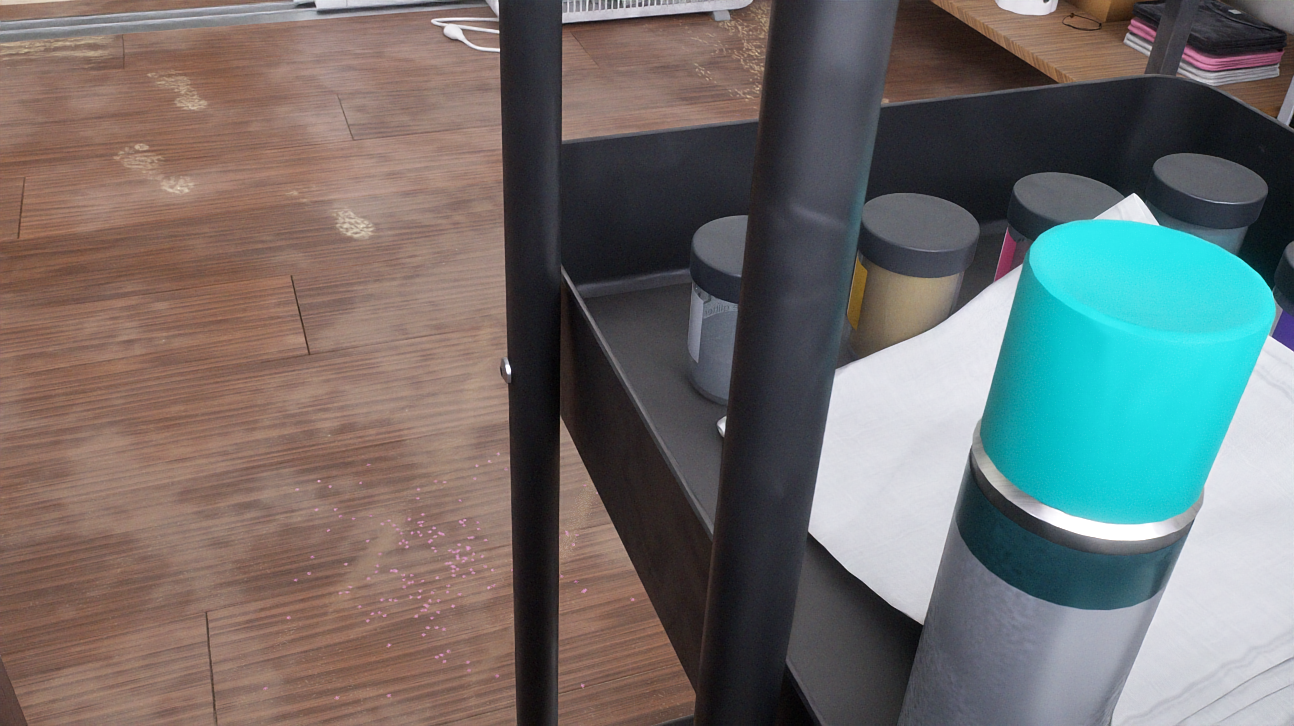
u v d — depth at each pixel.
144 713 0.952
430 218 1.621
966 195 0.608
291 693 0.974
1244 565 0.418
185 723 0.947
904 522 0.433
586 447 0.444
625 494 0.402
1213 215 0.523
